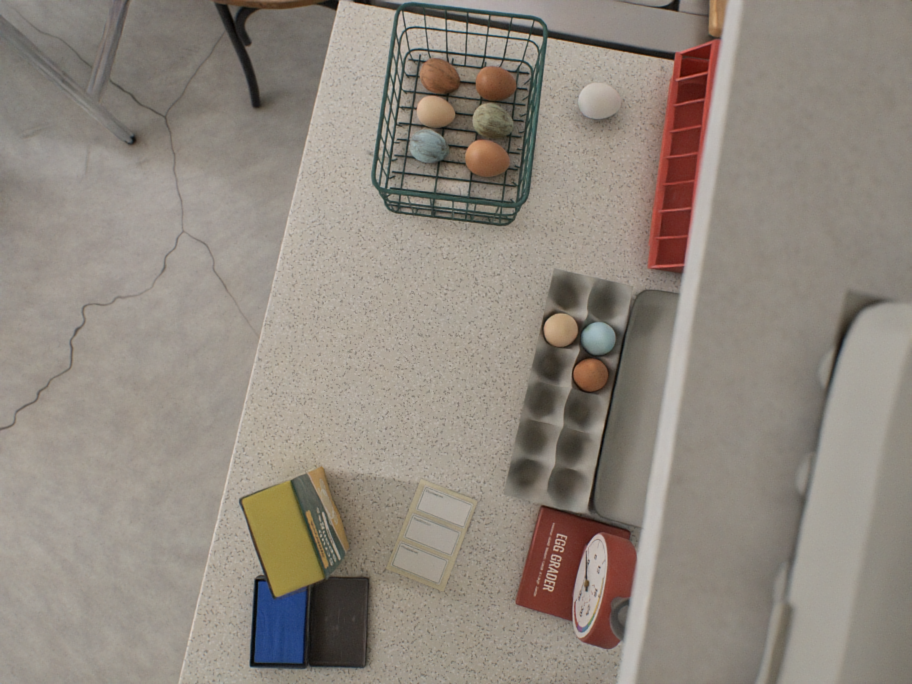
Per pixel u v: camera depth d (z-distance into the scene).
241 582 0.782
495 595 0.780
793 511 0.273
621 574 0.648
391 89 0.855
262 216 1.775
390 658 0.772
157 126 1.806
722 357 0.281
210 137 1.802
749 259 0.286
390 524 0.790
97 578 1.664
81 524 1.680
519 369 0.811
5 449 1.703
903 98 0.294
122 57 1.830
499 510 0.791
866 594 0.204
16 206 1.780
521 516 0.790
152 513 1.683
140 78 1.822
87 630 1.649
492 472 0.797
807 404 0.278
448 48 0.862
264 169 1.790
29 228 1.773
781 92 0.295
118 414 1.713
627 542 0.690
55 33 1.839
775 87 0.295
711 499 0.274
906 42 0.297
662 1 0.869
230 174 1.789
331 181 0.841
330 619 0.774
